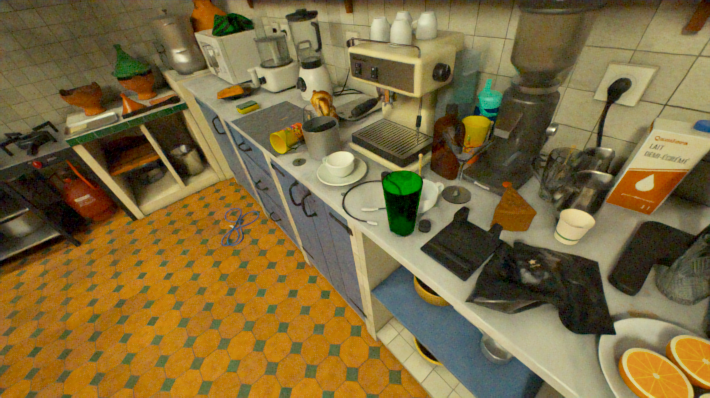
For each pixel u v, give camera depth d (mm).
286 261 1775
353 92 1404
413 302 970
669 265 526
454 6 850
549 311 496
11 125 1991
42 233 2009
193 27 2050
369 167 898
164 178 2533
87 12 1971
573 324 471
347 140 1049
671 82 586
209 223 2132
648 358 392
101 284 1793
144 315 1589
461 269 570
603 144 732
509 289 487
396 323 1302
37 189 2238
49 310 1684
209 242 1977
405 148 836
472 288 543
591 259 565
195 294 1660
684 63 560
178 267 1833
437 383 1105
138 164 2057
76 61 2047
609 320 459
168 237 2062
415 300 974
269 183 1439
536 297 450
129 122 1905
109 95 2250
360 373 1250
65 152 1792
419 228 667
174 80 1986
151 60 2314
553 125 661
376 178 849
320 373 1267
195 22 2023
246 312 1536
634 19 582
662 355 422
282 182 1217
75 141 1775
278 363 1318
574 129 766
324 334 1399
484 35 825
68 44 1984
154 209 2314
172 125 2617
